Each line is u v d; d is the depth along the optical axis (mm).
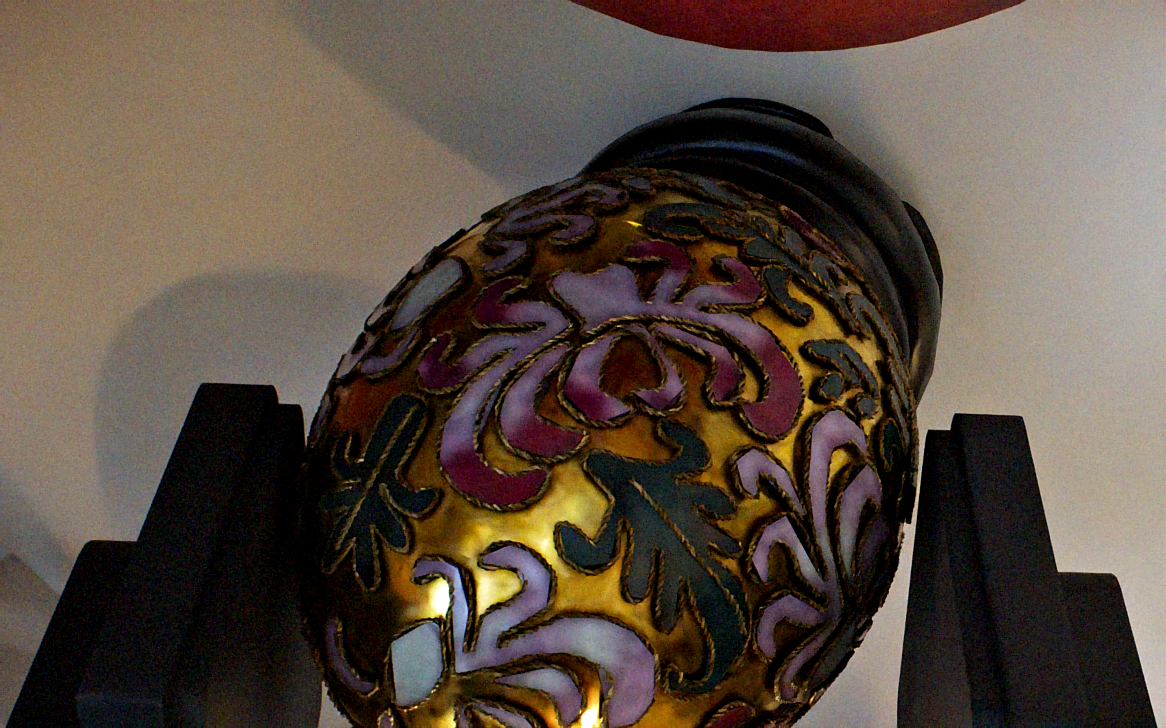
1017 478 156
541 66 195
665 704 143
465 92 197
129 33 200
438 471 139
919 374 190
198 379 219
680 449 141
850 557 153
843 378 155
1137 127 188
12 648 215
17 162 210
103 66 202
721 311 149
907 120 191
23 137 208
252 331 215
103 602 143
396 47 196
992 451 159
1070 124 189
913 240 184
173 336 217
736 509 143
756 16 126
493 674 136
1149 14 183
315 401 218
